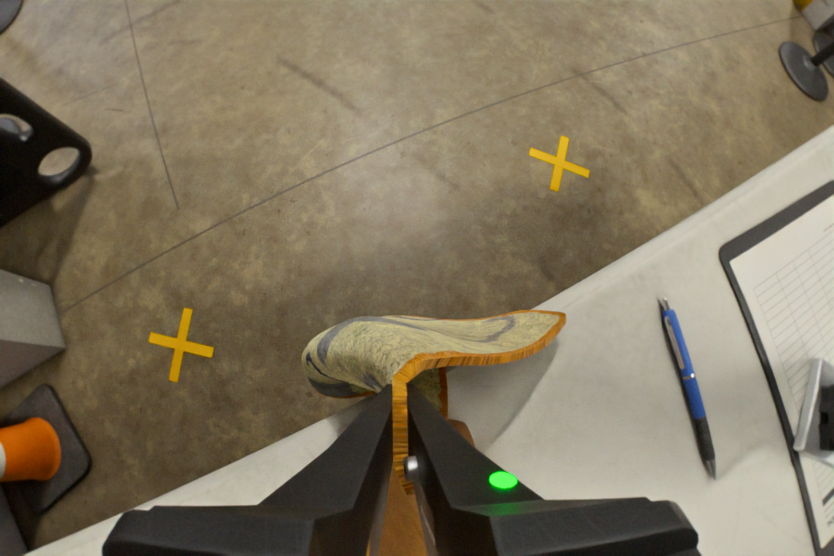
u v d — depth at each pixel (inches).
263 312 38.67
